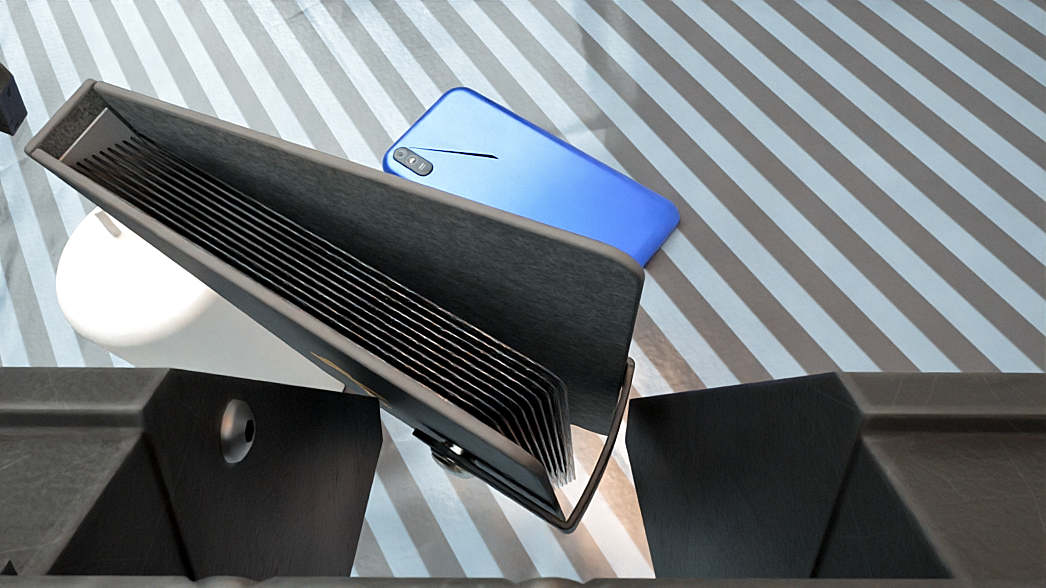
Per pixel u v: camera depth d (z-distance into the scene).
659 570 0.113
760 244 0.363
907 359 0.327
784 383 0.063
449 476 0.332
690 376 0.338
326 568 0.100
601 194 0.378
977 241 0.347
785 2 0.430
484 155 0.399
